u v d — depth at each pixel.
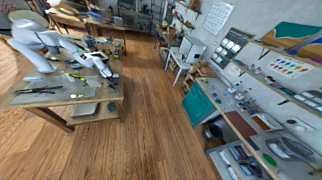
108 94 1.176
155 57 3.840
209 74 2.030
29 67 2.207
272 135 1.300
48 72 1.199
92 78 1.286
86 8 3.681
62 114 1.716
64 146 1.454
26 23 0.892
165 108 2.273
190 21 2.857
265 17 1.445
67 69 1.294
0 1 2.225
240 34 1.681
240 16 1.698
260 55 1.433
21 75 2.053
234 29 1.762
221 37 1.994
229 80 1.884
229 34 1.838
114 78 1.378
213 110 1.540
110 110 1.649
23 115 1.625
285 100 1.228
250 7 1.589
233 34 1.776
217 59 2.062
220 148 1.490
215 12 2.102
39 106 1.060
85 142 1.520
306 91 1.089
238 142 1.244
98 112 1.610
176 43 2.863
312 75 1.165
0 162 1.310
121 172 1.385
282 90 1.215
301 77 1.213
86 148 1.477
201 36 2.484
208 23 2.266
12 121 1.561
